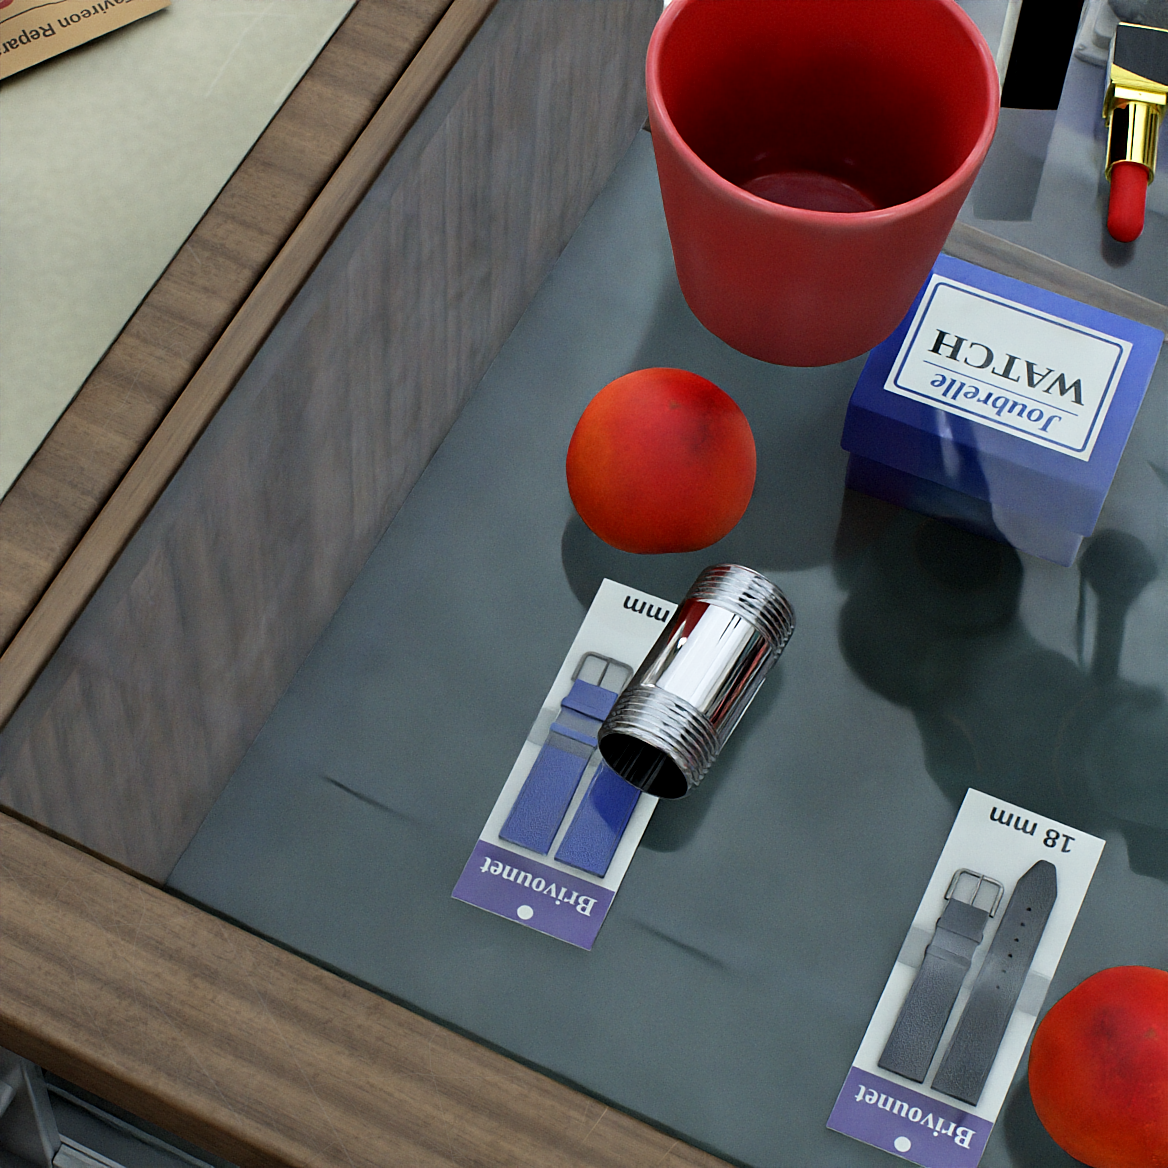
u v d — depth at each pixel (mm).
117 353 1017
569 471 961
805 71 1014
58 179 1052
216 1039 895
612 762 932
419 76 1077
